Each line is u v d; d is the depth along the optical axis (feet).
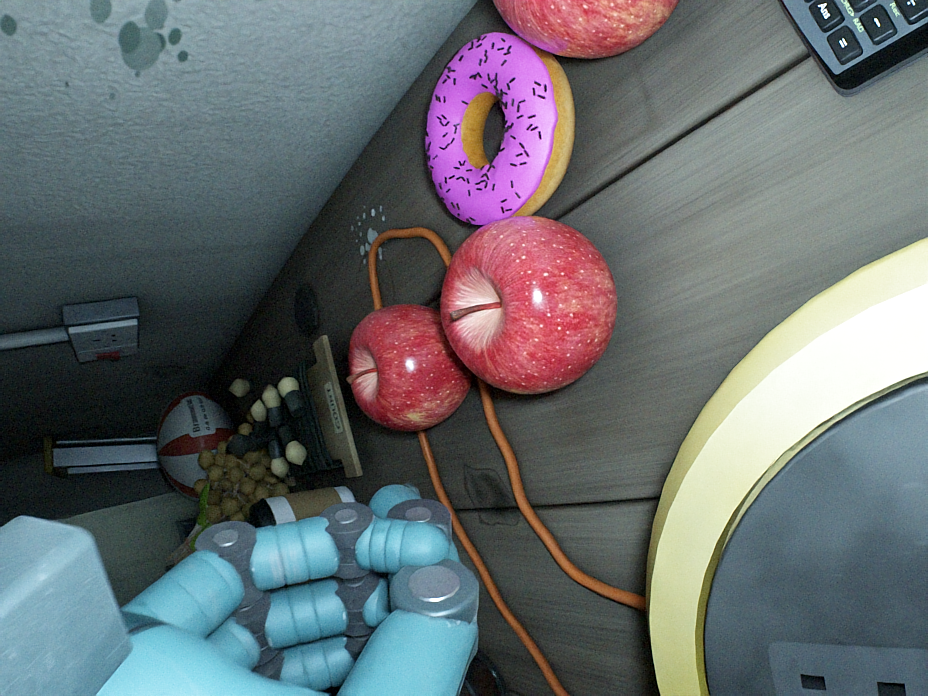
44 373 2.412
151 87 0.922
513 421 1.046
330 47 0.991
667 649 0.512
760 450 0.414
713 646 0.465
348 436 1.586
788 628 0.398
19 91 0.784
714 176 0.638
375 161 1.349
